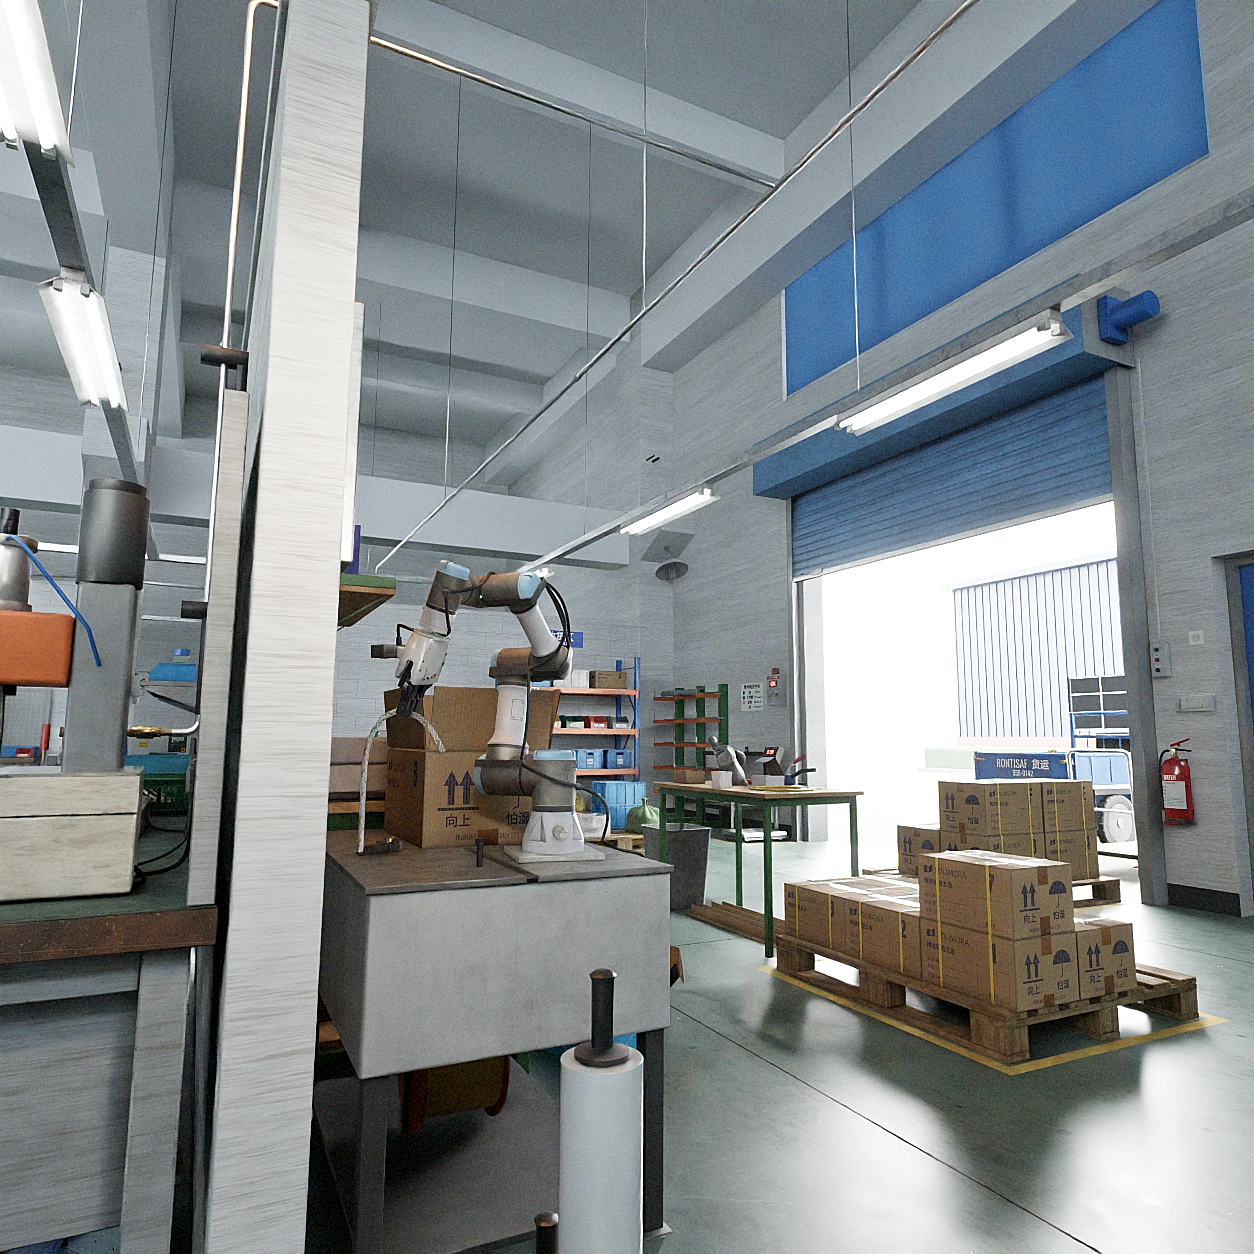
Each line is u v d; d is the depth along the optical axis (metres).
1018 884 2.736
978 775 8.416
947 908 2.940
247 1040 0.962
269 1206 0.953
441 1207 1.544
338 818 2.318
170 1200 0.949
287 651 1.027
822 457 7.668
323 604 1.053
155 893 1.049
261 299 1.418
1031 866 2.792
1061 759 7.623
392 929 1.397
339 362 1.095
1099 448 5.682
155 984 0.966
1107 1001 2.867
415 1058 1.390
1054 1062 2.640
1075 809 5.271
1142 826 5.245
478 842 1.611
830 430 7.591
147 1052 0.955
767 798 3.949
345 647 9.115
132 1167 0.937
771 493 8.562
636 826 7.596
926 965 3.007
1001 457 6.426
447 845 1.885
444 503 6.656
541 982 1.500
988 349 3.389
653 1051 1.592
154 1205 0.942
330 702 1.043
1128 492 5.501
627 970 1.576
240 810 0.985
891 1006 3.110
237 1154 0.945
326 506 1.068
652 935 1.608
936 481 6.986
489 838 1.930
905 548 7.212
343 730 9.009
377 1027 1.369
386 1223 1.492
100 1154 0.965
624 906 1.588
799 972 3.565
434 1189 1.605
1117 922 2.976
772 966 3.734
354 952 1.452
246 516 1.382
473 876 1.499
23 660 1.622
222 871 1.305
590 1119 1.196
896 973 3.112
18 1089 0.939
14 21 1.857
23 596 1.675
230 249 2.017
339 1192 1.598
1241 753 5.022
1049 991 2.742
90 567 1.705
